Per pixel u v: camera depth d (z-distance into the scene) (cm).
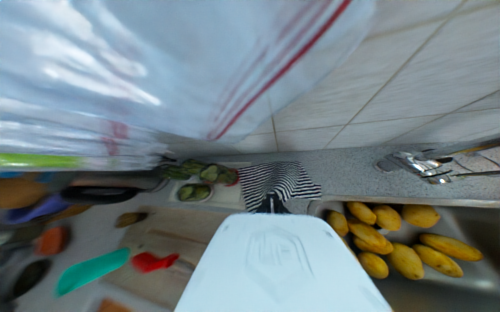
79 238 44.1
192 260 30.1
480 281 25.4
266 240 7.4
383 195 26.4
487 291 24.2
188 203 39.0
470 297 23.3
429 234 29.3
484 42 9.5
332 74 12.4
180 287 27.9
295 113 19.0
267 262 6.0
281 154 38.8
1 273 45.5
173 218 37.6
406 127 22.3
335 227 33.0
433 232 30.8
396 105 16.7
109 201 29.6
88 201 26.7
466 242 28.4
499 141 13.1
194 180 41.5
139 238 37.3
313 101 16.3
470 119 19.4
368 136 26.4
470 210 27.2
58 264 40.7
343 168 31.5
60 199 24.1
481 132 23.5
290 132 25.5
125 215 35.9
